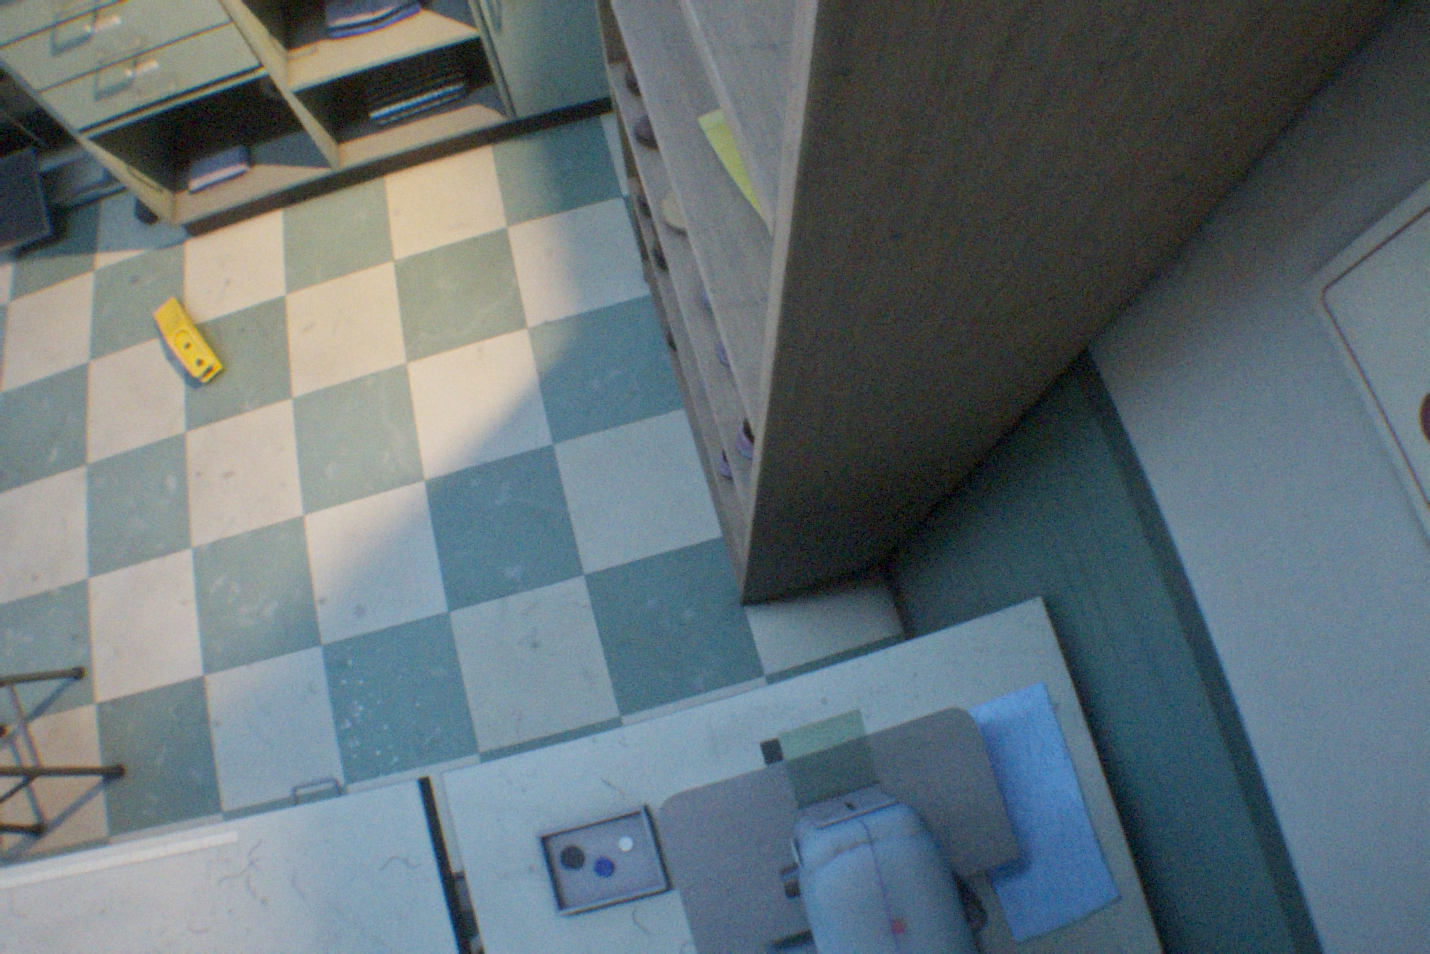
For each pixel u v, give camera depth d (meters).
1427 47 0.292
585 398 1.752
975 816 0.693
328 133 1.799
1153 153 0.369
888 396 0.617
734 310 0.697
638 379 1.766
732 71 0.409
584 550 1.642
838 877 0.495
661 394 1.754
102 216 1.945
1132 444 0.636
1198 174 0.402
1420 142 0.311
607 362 1.780
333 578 1.619
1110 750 0.803
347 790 1.479
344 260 1.877
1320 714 0.473
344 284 1.854
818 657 1.572
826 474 0.791
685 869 0.680
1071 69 0.291
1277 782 0.530
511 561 1.634
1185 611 0.609
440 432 1.727
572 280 1.849
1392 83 0.315
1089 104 0.317
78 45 1.268
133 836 1.430
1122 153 0.362
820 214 0.348
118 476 1.692
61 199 1.850
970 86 0.288
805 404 0.580
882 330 0.492
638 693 1.549
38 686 1.527
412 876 0.757
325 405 1.749
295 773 1.485
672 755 0.802
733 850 0.685
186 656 1.558
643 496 1.680
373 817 0.776
